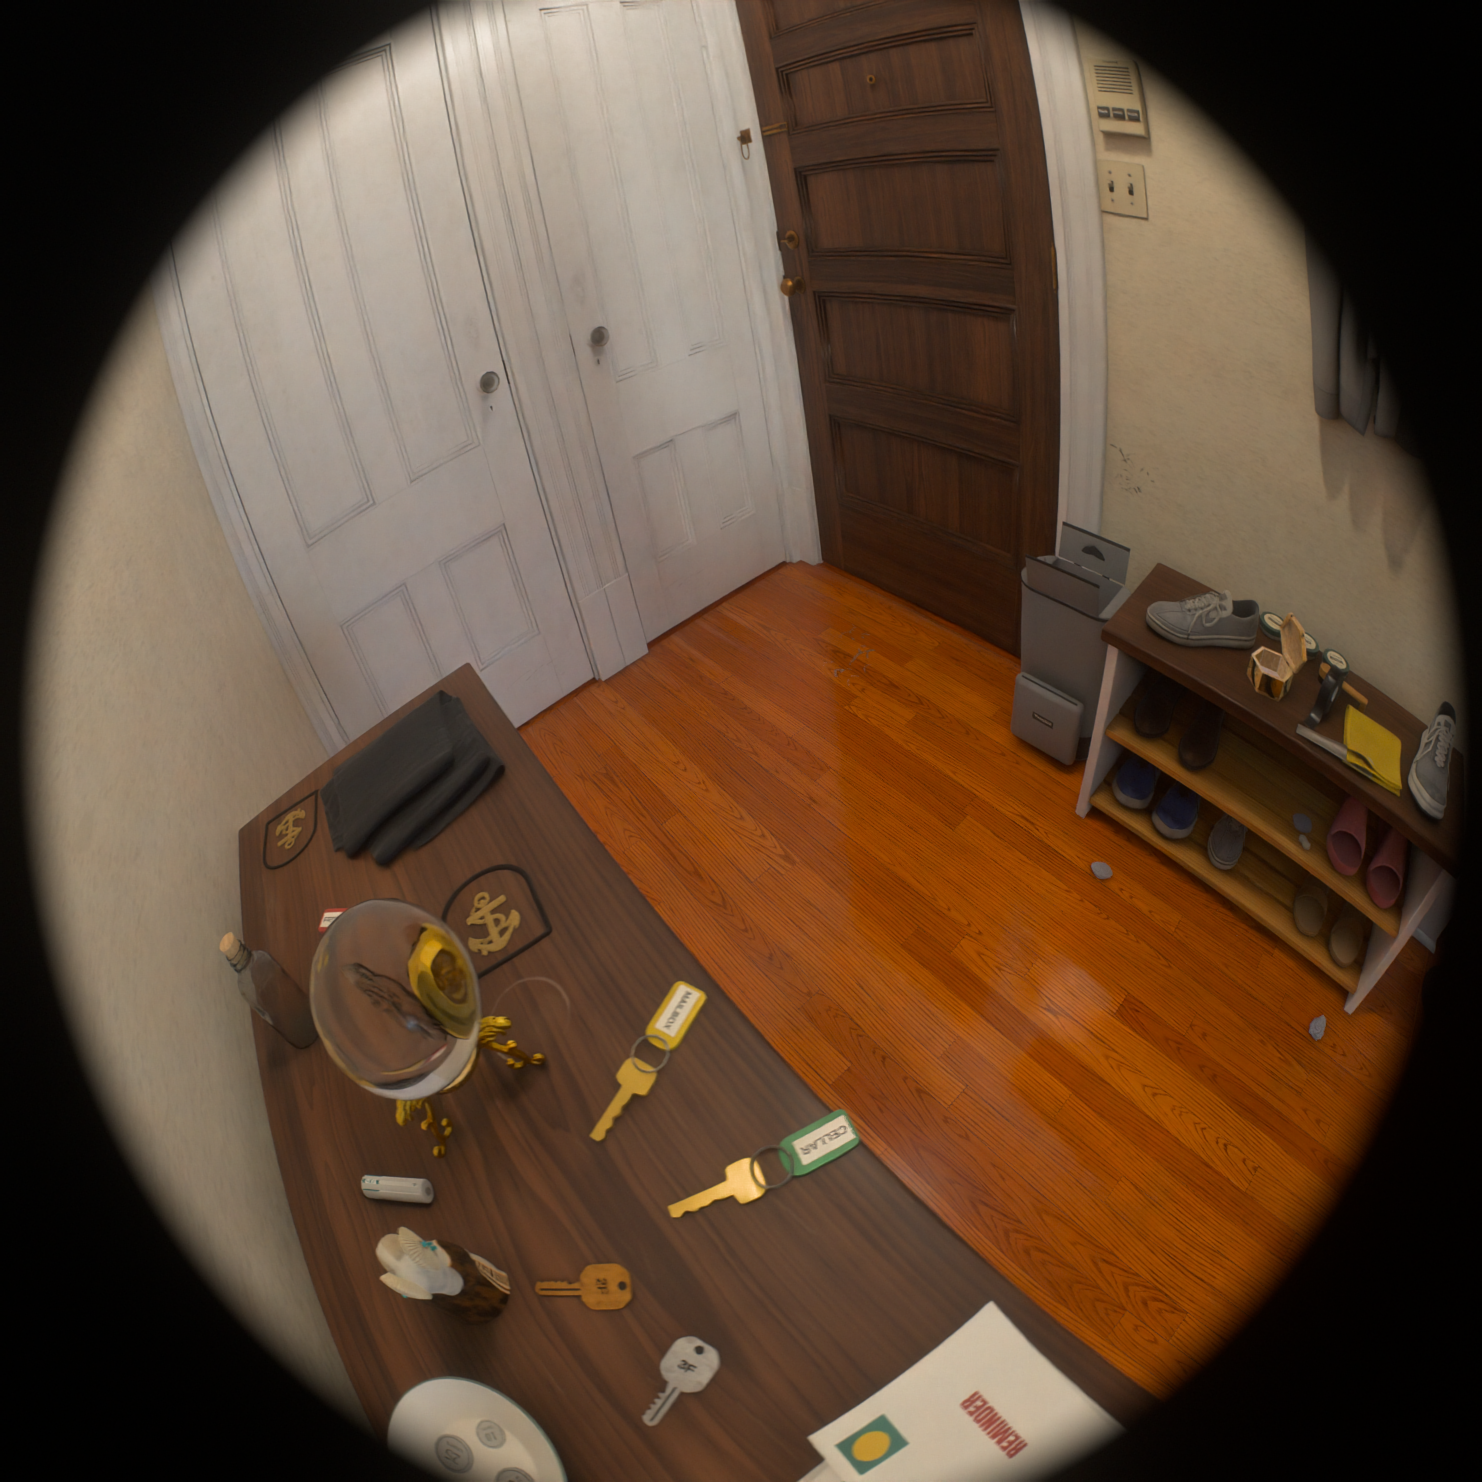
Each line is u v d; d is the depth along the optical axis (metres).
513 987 0.404
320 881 0.501
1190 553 1.183
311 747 1.372
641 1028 0.373
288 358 1.113
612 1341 0.239
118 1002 0.248
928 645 1.930
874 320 1.616
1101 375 1.139
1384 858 0.760
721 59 1.327
